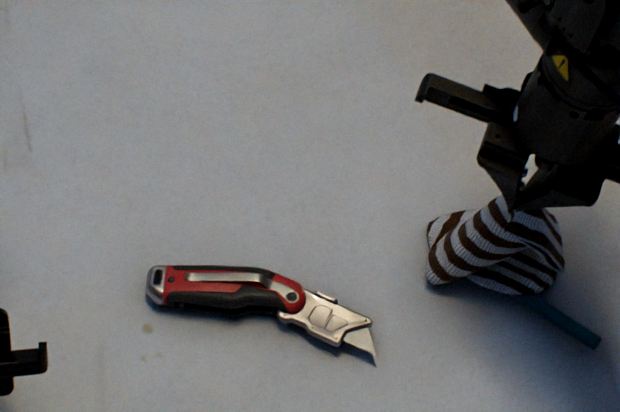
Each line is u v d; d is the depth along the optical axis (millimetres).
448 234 1114
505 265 1115
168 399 1056
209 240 1132
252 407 1054
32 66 1224
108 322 1090
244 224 1142
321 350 1081
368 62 1236
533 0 865
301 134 1192
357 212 1151
